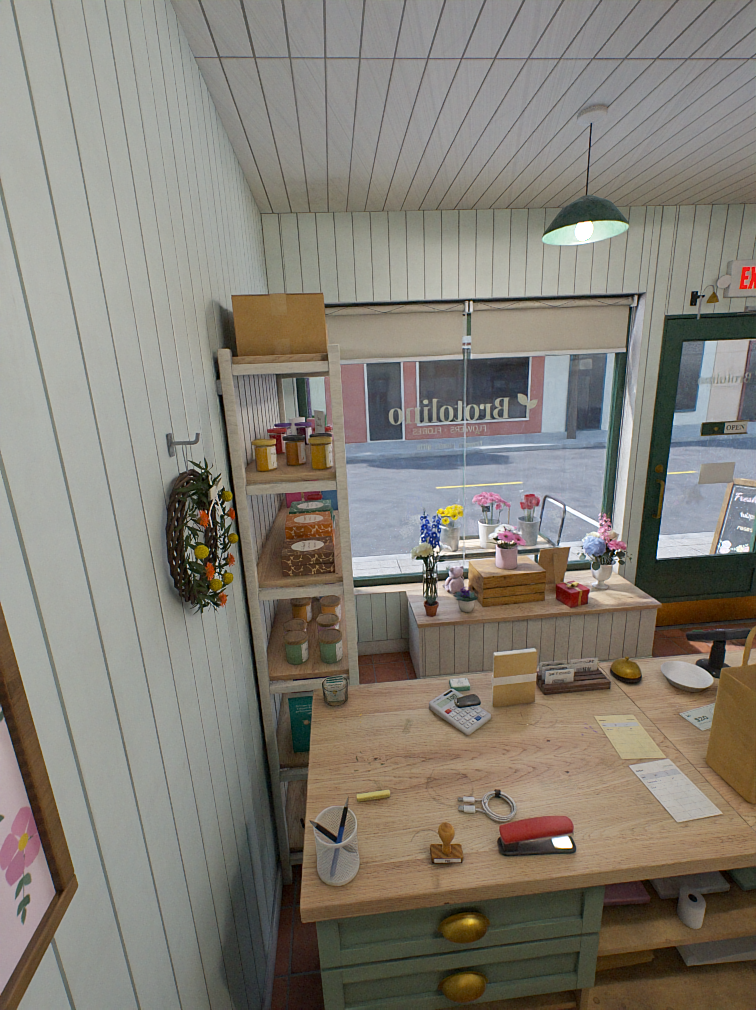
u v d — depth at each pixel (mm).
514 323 2841
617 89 1534
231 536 1061
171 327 956
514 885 865
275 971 1511
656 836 934
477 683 1420
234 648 1305
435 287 2658
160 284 909
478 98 1548
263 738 1636
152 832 719
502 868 886
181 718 872
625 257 2707
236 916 1153
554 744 1175
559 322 2863
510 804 1008
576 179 2240
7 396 461
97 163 680
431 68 1387
